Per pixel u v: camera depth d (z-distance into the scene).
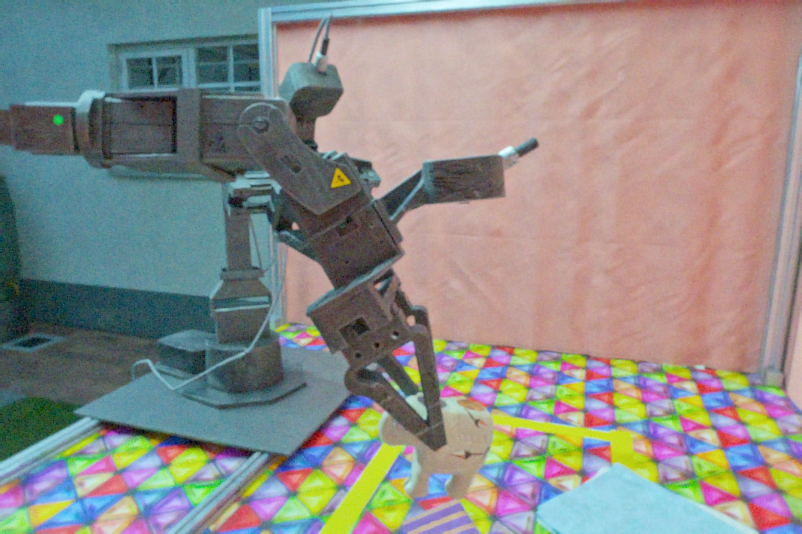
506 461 0.800
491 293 1.251
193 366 1.006
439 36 1.180
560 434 0.876
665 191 1.106
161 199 3.806
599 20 1.083
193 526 0.627
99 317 4.170
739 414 0.941
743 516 0.676
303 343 1.280
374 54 1.230
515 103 1.162
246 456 0.809
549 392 1.028
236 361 0.927
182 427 0.837
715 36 1.025
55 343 3.932
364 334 0.312
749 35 1.012
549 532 0.650
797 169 1.001
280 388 0.954
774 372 1.048
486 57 1.157
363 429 0.890
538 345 1.240
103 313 4.150
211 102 0.323
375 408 0.962
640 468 0.782
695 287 1.118
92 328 4.212
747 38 1.013
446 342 1.291
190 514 0.646
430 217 1.257
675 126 1.078
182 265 3.858
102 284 4.109
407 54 1.210
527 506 0.698
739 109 1.040
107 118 0.327
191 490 0.727
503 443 0.849
